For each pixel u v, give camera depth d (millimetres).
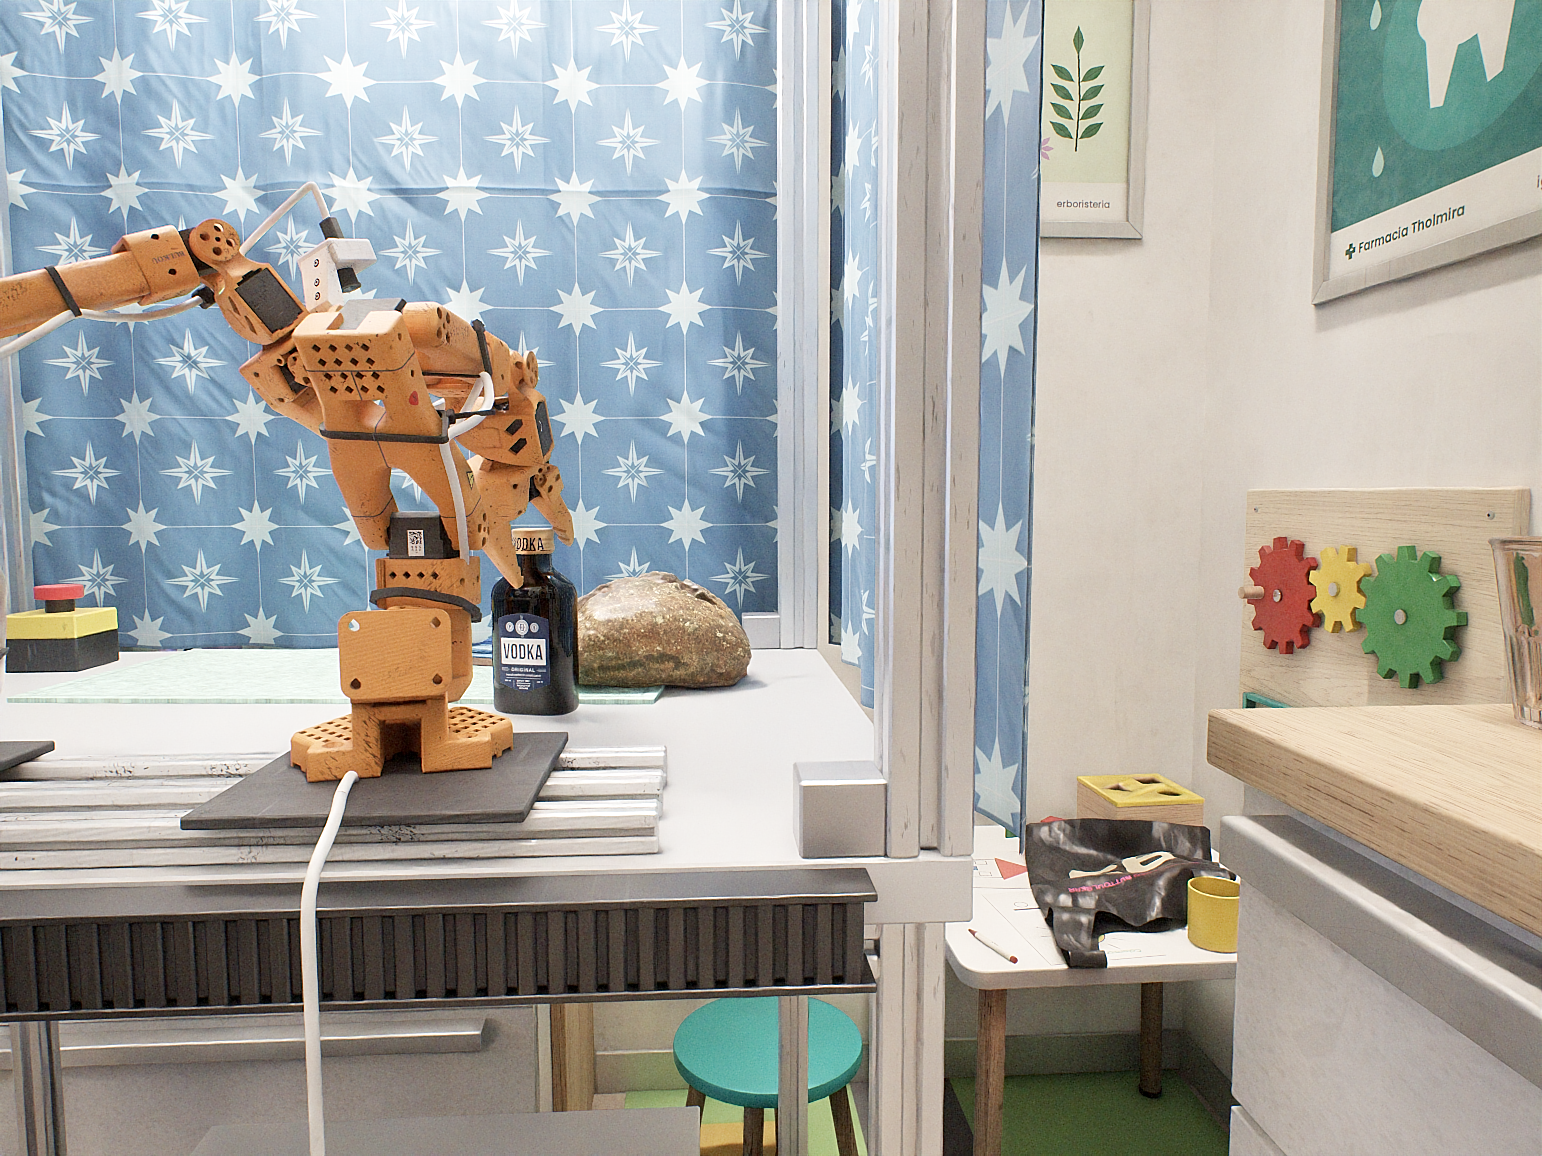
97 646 965
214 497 1079
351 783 452
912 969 473
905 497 436
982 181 426
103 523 1083
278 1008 407
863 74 882
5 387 1012
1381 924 371
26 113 1028
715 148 1056
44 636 931
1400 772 403
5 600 556
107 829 439
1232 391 1578
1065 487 1661
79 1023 1189
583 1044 1540
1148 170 1624
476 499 554
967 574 441
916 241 427
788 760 617
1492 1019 319
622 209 1070
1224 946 1193
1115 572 1679
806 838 449
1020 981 1155
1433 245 1129
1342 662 1284
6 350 521
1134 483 1668
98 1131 1201
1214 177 1627
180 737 681
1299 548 1359
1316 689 1339
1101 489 1665
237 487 1083
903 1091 478
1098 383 1649
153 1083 1200
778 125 1039
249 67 1039
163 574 1069
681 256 1069
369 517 551
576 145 1065
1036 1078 1725
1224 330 1600
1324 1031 460
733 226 1066
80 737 682
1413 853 373
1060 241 1625
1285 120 1430
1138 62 1596
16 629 929
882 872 450
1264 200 1485
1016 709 477
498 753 526
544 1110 1287
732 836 480
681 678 830
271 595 1085
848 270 936
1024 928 1264
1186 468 1672
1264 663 1461
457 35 1040
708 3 1045
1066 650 1685
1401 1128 410
